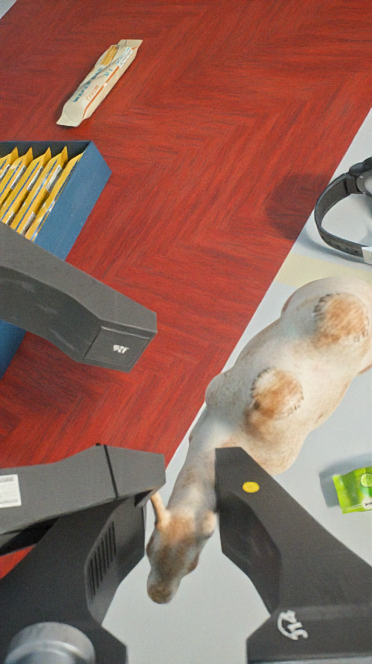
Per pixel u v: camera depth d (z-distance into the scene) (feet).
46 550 0.440
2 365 1.390
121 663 0.342
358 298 0.572
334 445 1.020
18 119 2.001
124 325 0.579
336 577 0.401
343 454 1.006
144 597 1.007
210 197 1.451
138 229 1.488
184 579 0.997
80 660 0.317
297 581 0.399
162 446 1.140
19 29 2.372
